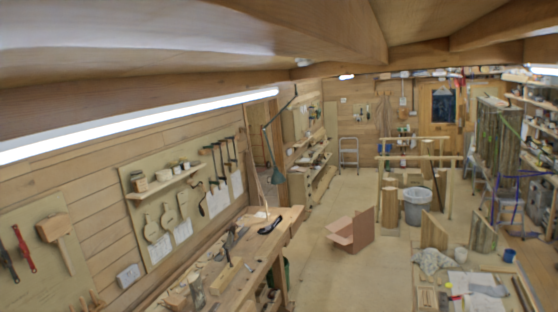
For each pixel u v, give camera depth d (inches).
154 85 40.97
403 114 243.54
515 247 130.68
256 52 9.88
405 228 162.22
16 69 18.79
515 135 131.19
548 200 138.56
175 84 45.00
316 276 131.64
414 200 157.18
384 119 248.36
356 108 258.15
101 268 65.03
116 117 35.31
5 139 23.49
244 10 4.06
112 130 35.23
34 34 3.20
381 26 39.01
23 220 48.77
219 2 3.48
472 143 228.86
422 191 167.46
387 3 25.47
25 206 49.23
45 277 51.99
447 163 244.30
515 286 67.66
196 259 94.84
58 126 28.35
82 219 61.32
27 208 49.57
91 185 63.38
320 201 205.13
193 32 4.97
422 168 225.66
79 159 60.67
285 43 8.19
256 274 82.86
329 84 260.88
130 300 72.39
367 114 253.36
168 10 3.35
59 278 54.71
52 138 27.89
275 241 96.35
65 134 29.21
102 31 3.82
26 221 49.29
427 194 163.96
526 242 132.68
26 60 17.58
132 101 37.42
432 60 77.63
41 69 21.12
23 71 19.95
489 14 40.16
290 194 180.67
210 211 104.86
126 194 71.59
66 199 57.76
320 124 258.93
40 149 27.05
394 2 25.48
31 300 48.85
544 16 23.60
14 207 47.92
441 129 238.59
